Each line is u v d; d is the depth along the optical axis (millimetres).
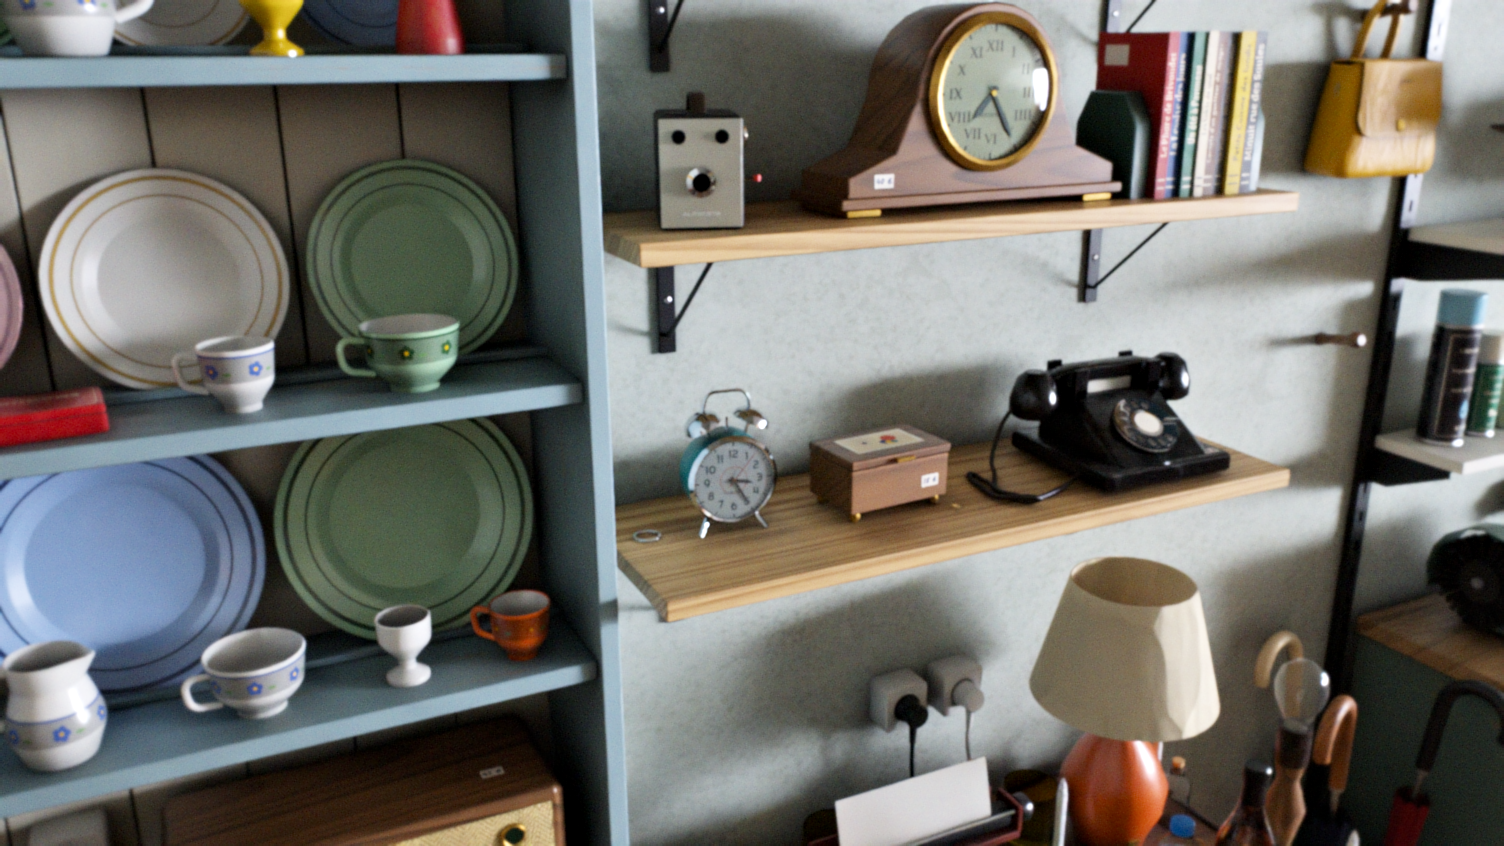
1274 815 1441
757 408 1279
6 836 1146
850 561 1218
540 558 1318
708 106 1289
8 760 1009
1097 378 1487
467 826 1152
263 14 923
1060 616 1547
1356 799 2071
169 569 1124
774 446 1444
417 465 1214
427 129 1138
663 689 1469
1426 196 1839
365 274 1130
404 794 1173
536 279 1176
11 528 1057
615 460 1356
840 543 1262
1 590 1056
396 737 1295
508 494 1243
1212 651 1911
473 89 1147
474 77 968
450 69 958
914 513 1341
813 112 1346
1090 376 1480
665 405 1364
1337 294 1811
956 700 1623
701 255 1093
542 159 1102
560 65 995
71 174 1021
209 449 956
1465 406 1850
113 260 1041
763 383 1413
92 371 1069
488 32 1138
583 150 1013
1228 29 1577
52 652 1014
